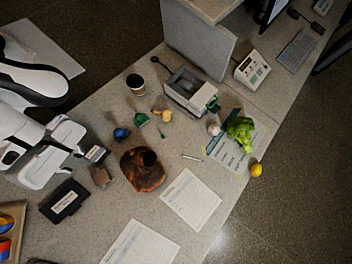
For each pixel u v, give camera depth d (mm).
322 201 1706
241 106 967
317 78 2276
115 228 644
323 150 1915
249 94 1010
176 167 771
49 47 759
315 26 1390
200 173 790
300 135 1898
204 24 709
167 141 798
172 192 733
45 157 497
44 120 1306
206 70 944
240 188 817
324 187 1764
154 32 1830
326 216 1665
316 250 1532
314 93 2170
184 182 758
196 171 789
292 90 1112
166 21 820
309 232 1568
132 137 763
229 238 1379
